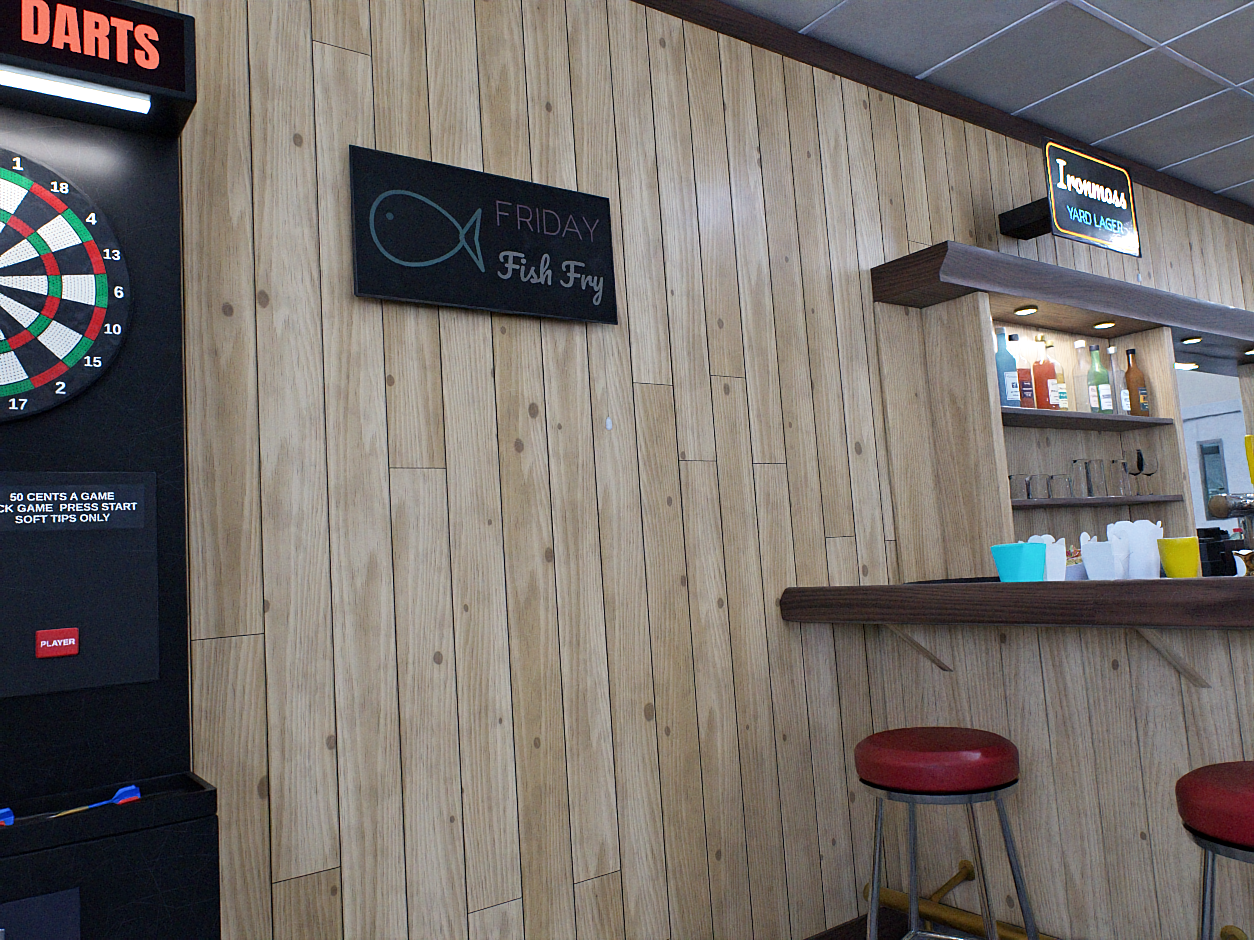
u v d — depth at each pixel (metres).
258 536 1.939
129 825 1.398
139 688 1.604
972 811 2.003
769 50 3.033
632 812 2.383
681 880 2.444
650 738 2.442
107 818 1.382
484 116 2.381
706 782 2.530
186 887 1.431
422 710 2.097
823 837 2.754
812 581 2.856
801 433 2.907
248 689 1.892
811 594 2.675
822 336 3.018
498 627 2.230
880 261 3.237
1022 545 2.344
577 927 2.254
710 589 2.620
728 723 2.599
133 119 1.662
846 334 3.087
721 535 2.673
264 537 1.946
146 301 1.685
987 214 3.658
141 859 1.401
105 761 1.562
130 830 1.398
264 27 2.078
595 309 2.441
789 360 2.916
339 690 1.996
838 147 3.181
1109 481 3.903
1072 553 2.576
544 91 2.499
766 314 2.882
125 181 1.689
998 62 3.401
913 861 2.295
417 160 2.194
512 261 2.312
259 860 1.865
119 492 1.611
